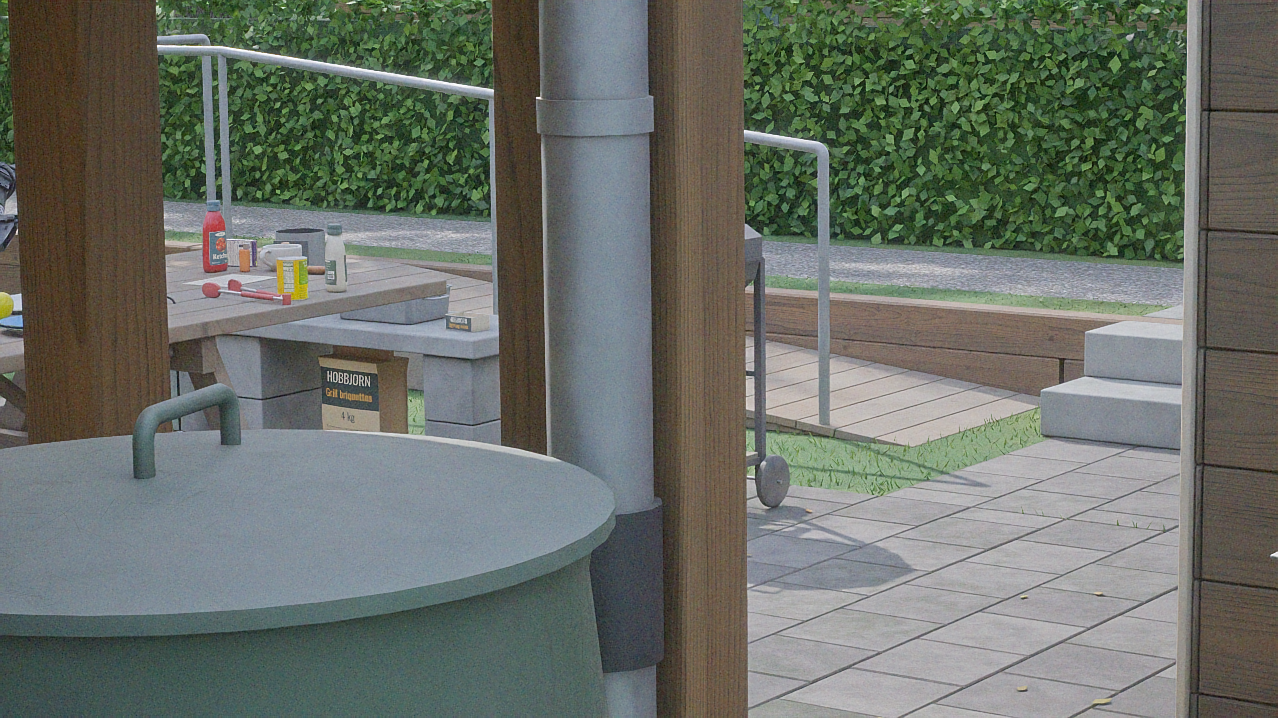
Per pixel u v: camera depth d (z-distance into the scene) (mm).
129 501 1664
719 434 2131
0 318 6509
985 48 11361
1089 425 8820
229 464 1749
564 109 2005
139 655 1527
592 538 1694
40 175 2294
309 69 10082
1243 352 3225
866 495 8040
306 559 1585
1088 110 11175
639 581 2061
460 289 10794
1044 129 11264
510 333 2176
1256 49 3161
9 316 6602
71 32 2250
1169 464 8429
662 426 2101
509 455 1898
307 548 1601
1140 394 8793
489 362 8162
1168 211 11028
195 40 11586
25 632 1513
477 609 1612
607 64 1999
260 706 1543
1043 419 8915
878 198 11711
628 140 2015
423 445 1888
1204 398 3265
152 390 2343
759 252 7699
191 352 6532
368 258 11426
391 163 13264
